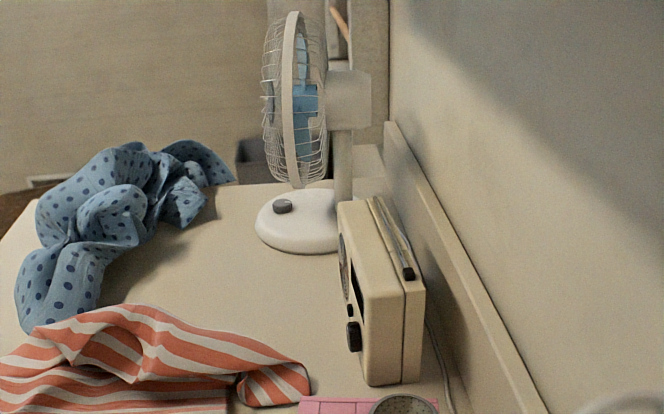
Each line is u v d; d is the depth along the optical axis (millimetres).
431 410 489
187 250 820
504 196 483
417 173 780
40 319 647
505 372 445
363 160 1458
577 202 352
